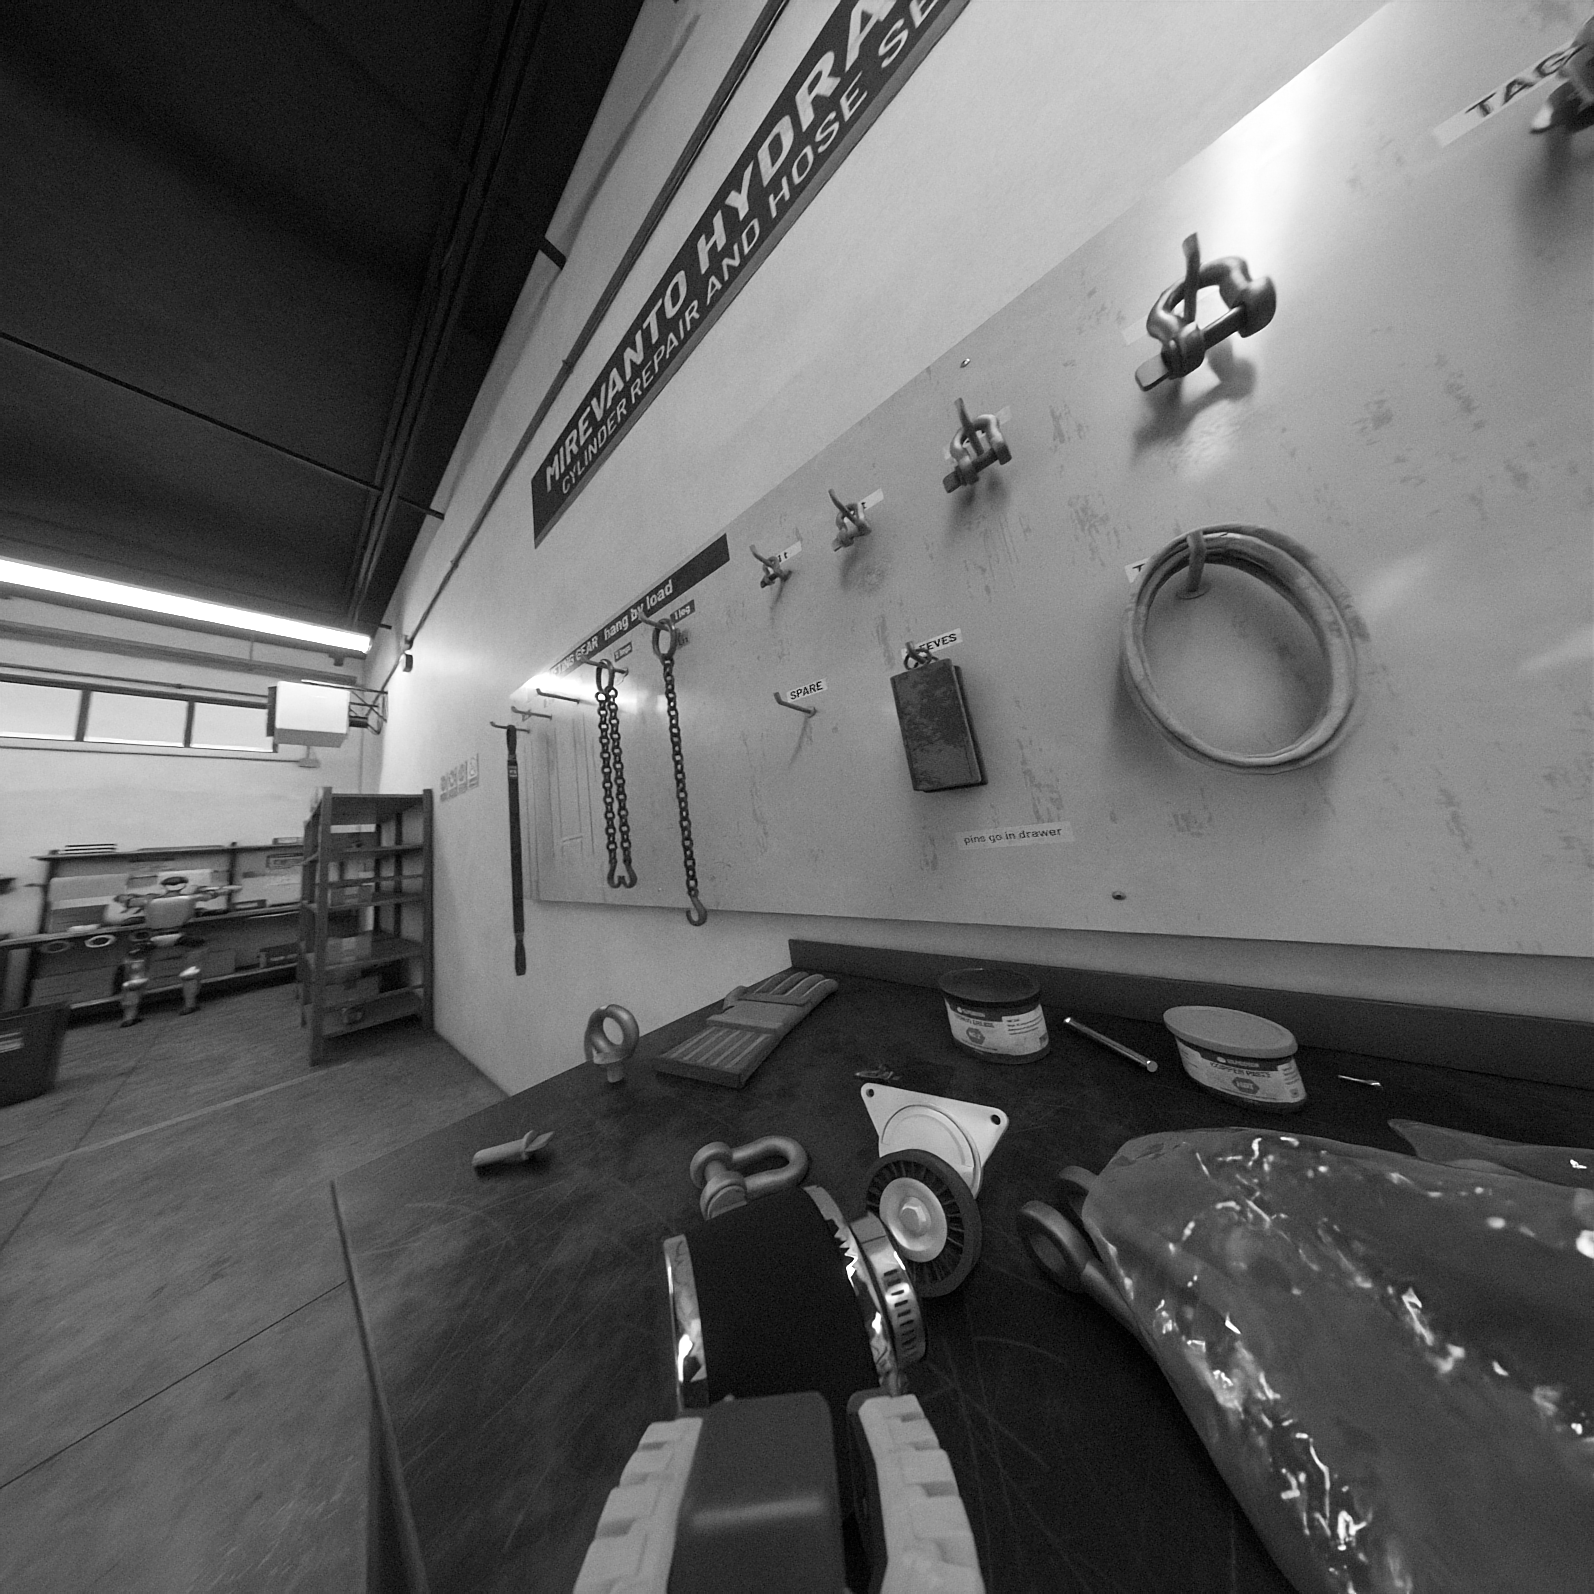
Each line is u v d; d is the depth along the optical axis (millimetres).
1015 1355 182
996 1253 225
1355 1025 363
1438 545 327
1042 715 493
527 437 1731
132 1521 600
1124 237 462
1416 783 329
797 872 713
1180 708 417
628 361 1239
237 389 2145
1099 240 476
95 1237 1113
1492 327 316
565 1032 1331
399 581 3682
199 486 2645
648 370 1165
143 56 1270
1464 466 321
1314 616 342
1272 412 386
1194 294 390
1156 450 437
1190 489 419
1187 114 467
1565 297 298
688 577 940
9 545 2962
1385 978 362
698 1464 66
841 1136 322
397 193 1589
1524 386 307
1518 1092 303
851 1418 115
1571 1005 310
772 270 876
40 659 3487
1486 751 311
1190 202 428
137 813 3655
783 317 850
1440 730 323
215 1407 723
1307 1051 373
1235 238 406
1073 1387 170
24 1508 623
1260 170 397
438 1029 2282
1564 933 289
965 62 631
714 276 993
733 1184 263
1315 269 373
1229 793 394
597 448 1344
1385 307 348
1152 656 432
